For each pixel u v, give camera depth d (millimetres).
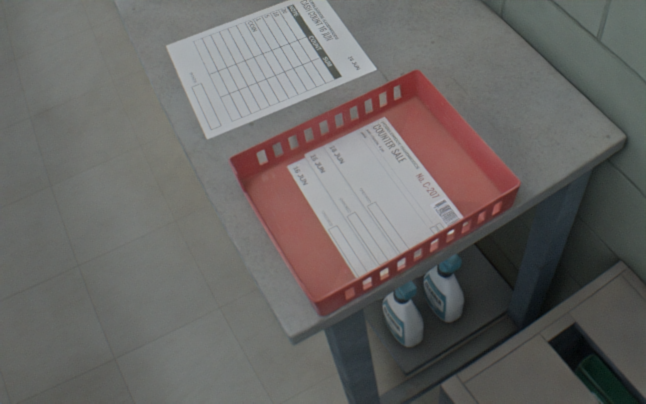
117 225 1795
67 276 1662
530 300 1353
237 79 1058
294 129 925
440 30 1154
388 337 1424
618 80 979
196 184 1917
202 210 1856
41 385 1429
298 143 946
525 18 1124
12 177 1875
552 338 1043
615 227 1132
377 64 1094
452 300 1388
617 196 1092
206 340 1575
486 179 939
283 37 1129
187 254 1750
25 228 1754
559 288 1410
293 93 1043
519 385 980
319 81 1063
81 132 2022
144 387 1465
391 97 1011
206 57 1089
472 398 963
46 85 2151
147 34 1121
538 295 1362
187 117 999
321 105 1029
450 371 1393
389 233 869
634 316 1066
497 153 977
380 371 1549
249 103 1025
